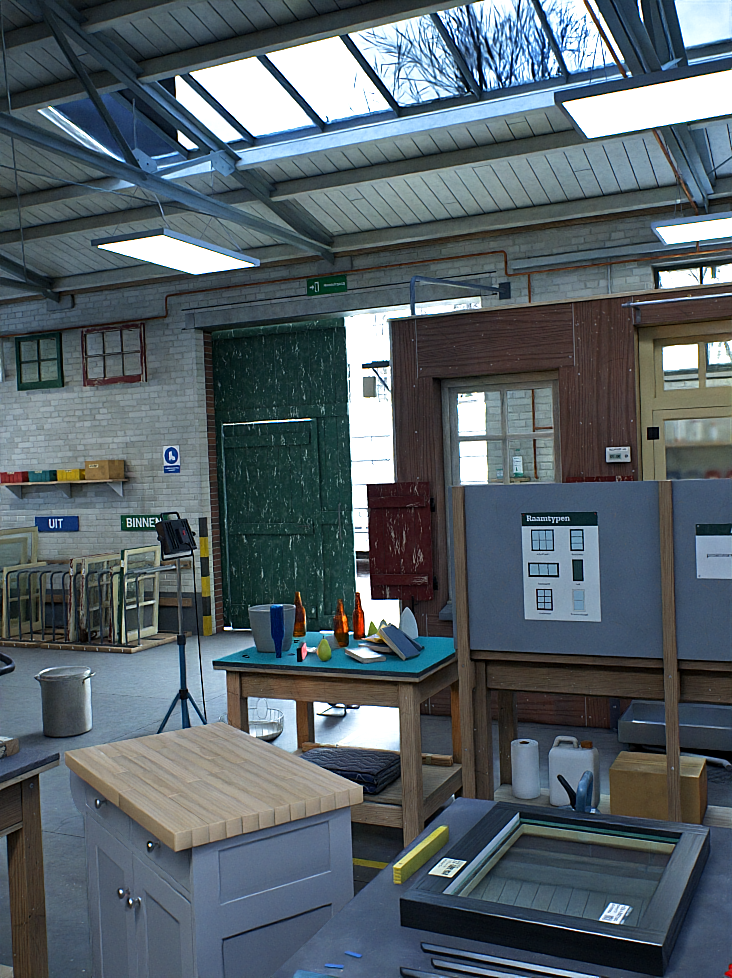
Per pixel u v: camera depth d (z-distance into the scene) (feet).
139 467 33.517
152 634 32.187
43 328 35.038
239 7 19.478
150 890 7.609
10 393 35.807
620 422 19.260
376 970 5.078
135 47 20.951
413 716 13.415
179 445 32.793
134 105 21.598
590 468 19.545
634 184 25.450
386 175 25.006
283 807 7.228
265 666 14.211
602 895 5.846
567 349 19.636
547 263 27.161
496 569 12.782
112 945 8.508
